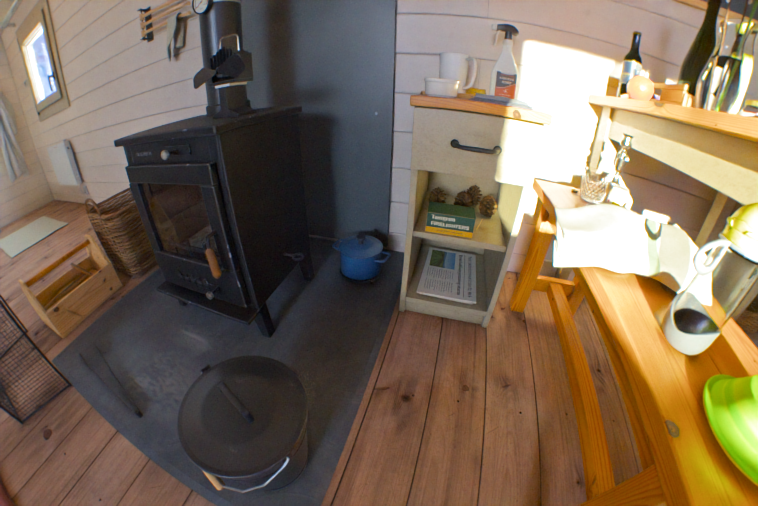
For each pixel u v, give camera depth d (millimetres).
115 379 649
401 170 1075
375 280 1093
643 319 289
